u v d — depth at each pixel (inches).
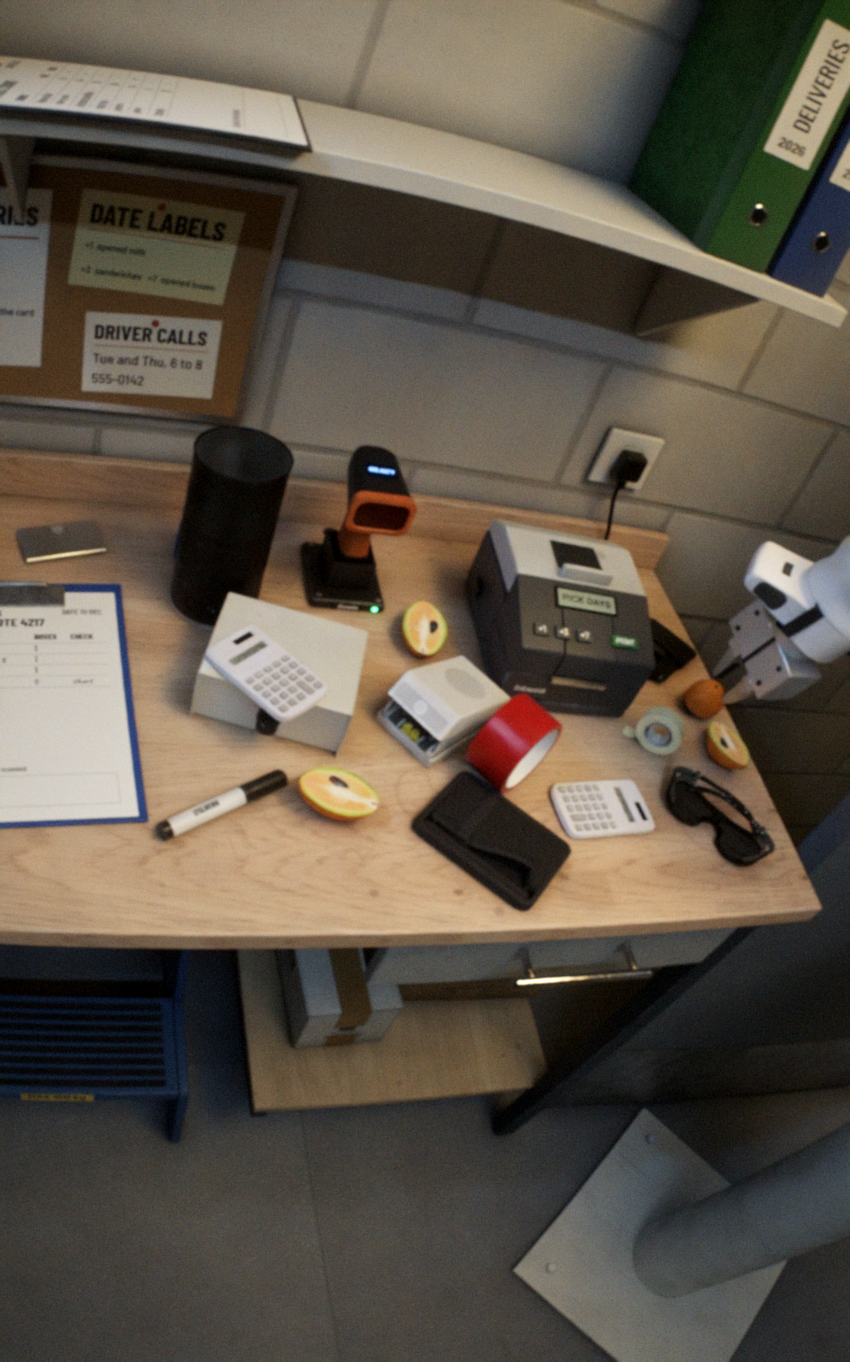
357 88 30.93
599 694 41.07
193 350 37.80
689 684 46.48
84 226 32.43
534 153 34.14
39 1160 52.24
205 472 33.82
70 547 39.58
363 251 36.51
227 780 33.93
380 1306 52.03
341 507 45.84
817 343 43.42
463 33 29.73
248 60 29.27
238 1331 48.48
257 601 37.21
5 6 25.58
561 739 40.77
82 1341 45.16
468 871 34.12
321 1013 51.77
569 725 41.56
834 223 29.57
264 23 28.24
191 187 32.24
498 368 42.14
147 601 39.10
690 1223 53.03
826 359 44.27
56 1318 45.63
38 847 29.58
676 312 37.90
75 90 24.15
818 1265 60.73
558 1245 57.51
